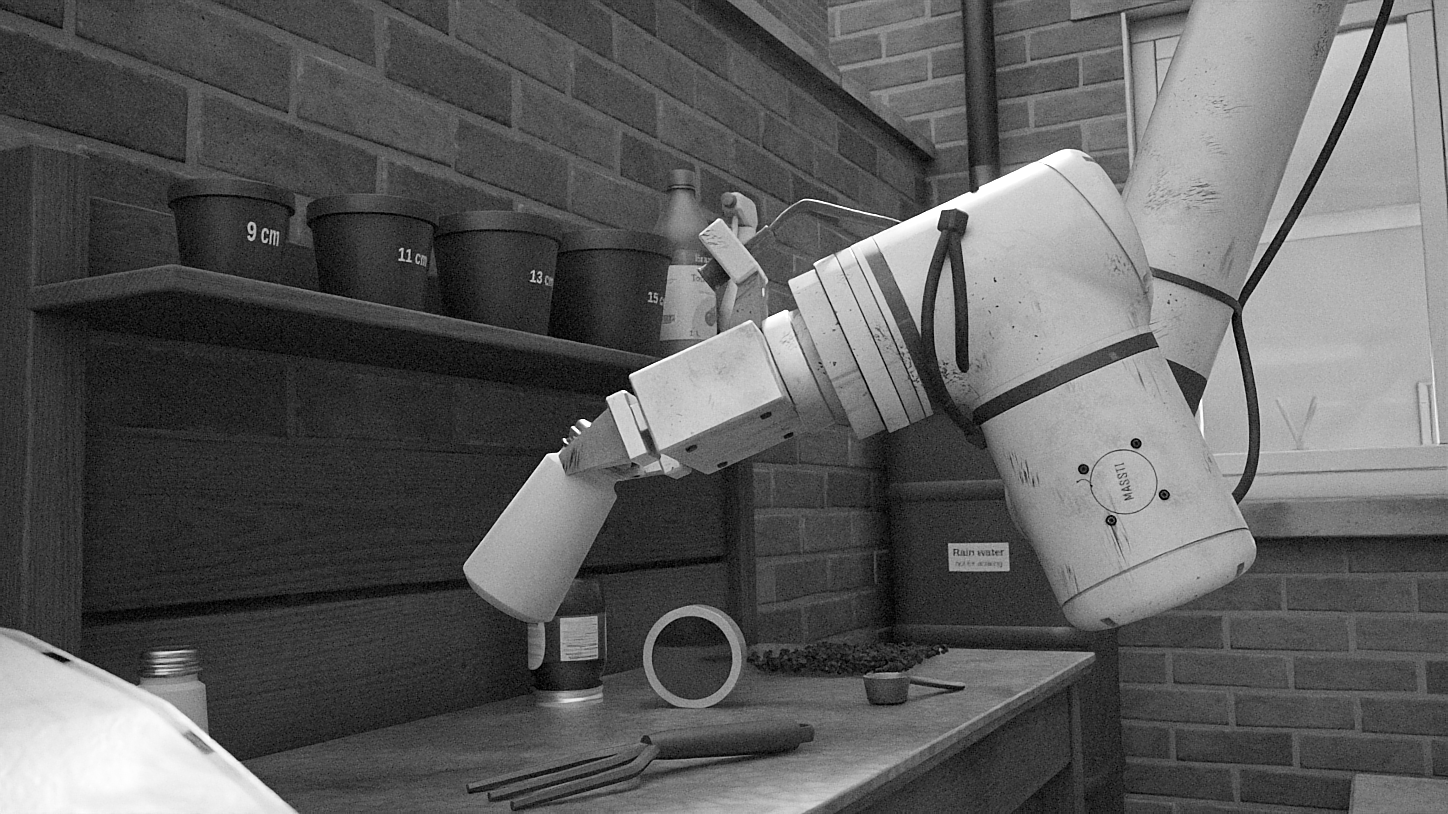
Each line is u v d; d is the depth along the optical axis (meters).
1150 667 2.577
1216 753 2.508
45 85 0.943
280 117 1.152
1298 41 0.734
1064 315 0.611
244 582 1.034
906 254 0.632
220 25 1.094
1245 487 0.696
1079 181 0.620
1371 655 2.396
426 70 1.333
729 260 0.677
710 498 1.765
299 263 1.118
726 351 0.626
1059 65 2.746
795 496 2.111
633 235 1.348
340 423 1.188
